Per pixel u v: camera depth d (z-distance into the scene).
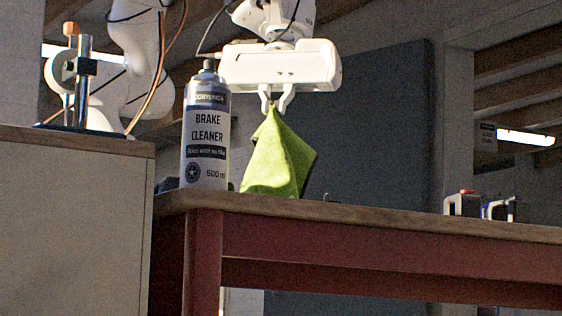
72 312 1.552
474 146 5.787
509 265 1.859
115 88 2.507
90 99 2.487
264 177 1.898
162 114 2.596
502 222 1.833
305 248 1.701
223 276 2.222
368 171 5.591
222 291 2.586
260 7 1.951
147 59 2.517
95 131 1.651
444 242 1.810
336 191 5.726
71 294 1.555
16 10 3.832
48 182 1.561
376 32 6.022
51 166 1.566
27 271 1.533
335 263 1.719
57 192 1.565
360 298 5.517
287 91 1.936
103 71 2.500
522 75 8.020
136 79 2.533
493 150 5.825
